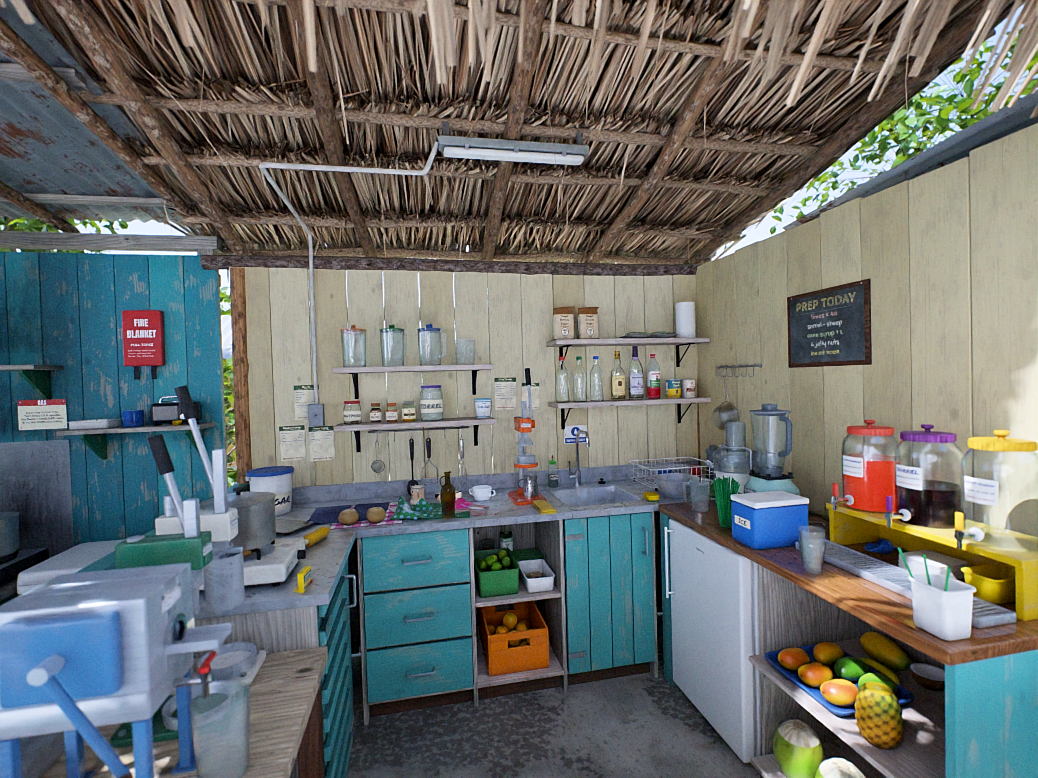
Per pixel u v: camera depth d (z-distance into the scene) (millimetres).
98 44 1449
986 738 1141
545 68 1786
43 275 2501
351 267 2736
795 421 2363
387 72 1766
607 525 2424
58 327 2517
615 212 2822
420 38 1660
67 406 2529
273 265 2658
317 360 2720
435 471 2856
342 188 2208
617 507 2417
